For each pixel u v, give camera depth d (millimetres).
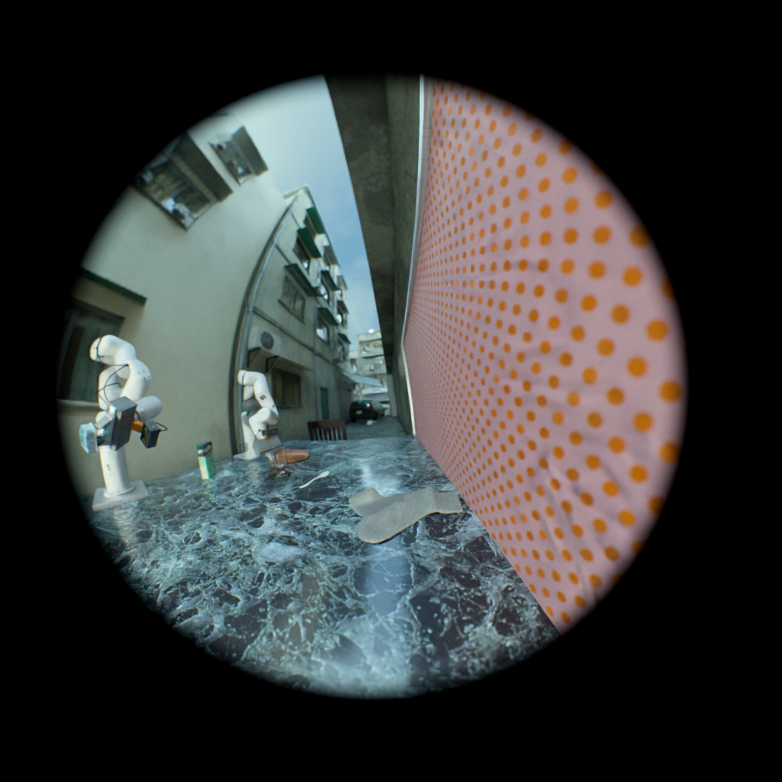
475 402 259
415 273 481
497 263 122
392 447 904
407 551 177
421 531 223
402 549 184
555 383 87
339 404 8583
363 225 1138
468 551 142
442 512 263
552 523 58
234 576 78
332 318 7477
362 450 908
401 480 473
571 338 63
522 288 102
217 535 147
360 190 735
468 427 293
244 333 2452
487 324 186
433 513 273
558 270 53
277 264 3417
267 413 618
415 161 275
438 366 463
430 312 440
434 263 305
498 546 125
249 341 2568
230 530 177
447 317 327
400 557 166
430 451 678
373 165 500
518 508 115
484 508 197
